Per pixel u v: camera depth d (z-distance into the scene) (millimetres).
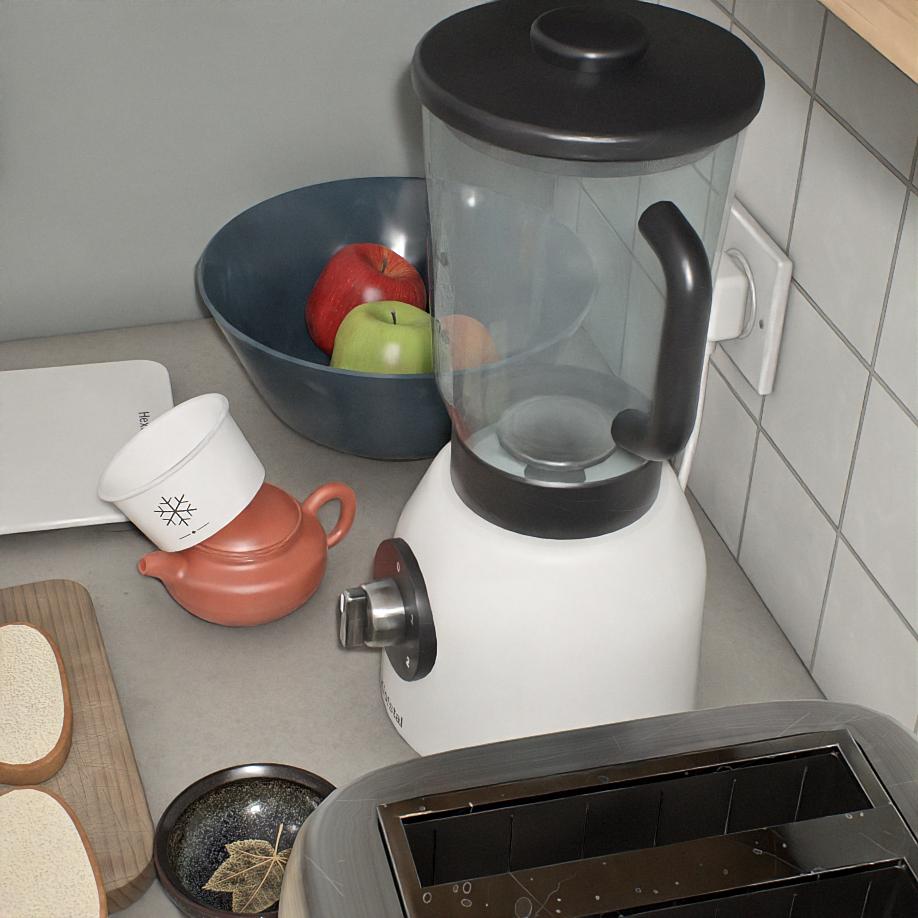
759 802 671
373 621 861
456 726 869
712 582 1037
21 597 979
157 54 1140
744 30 941
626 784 646
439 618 845
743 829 678
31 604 975
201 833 840
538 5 782
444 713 870
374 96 1200
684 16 778
